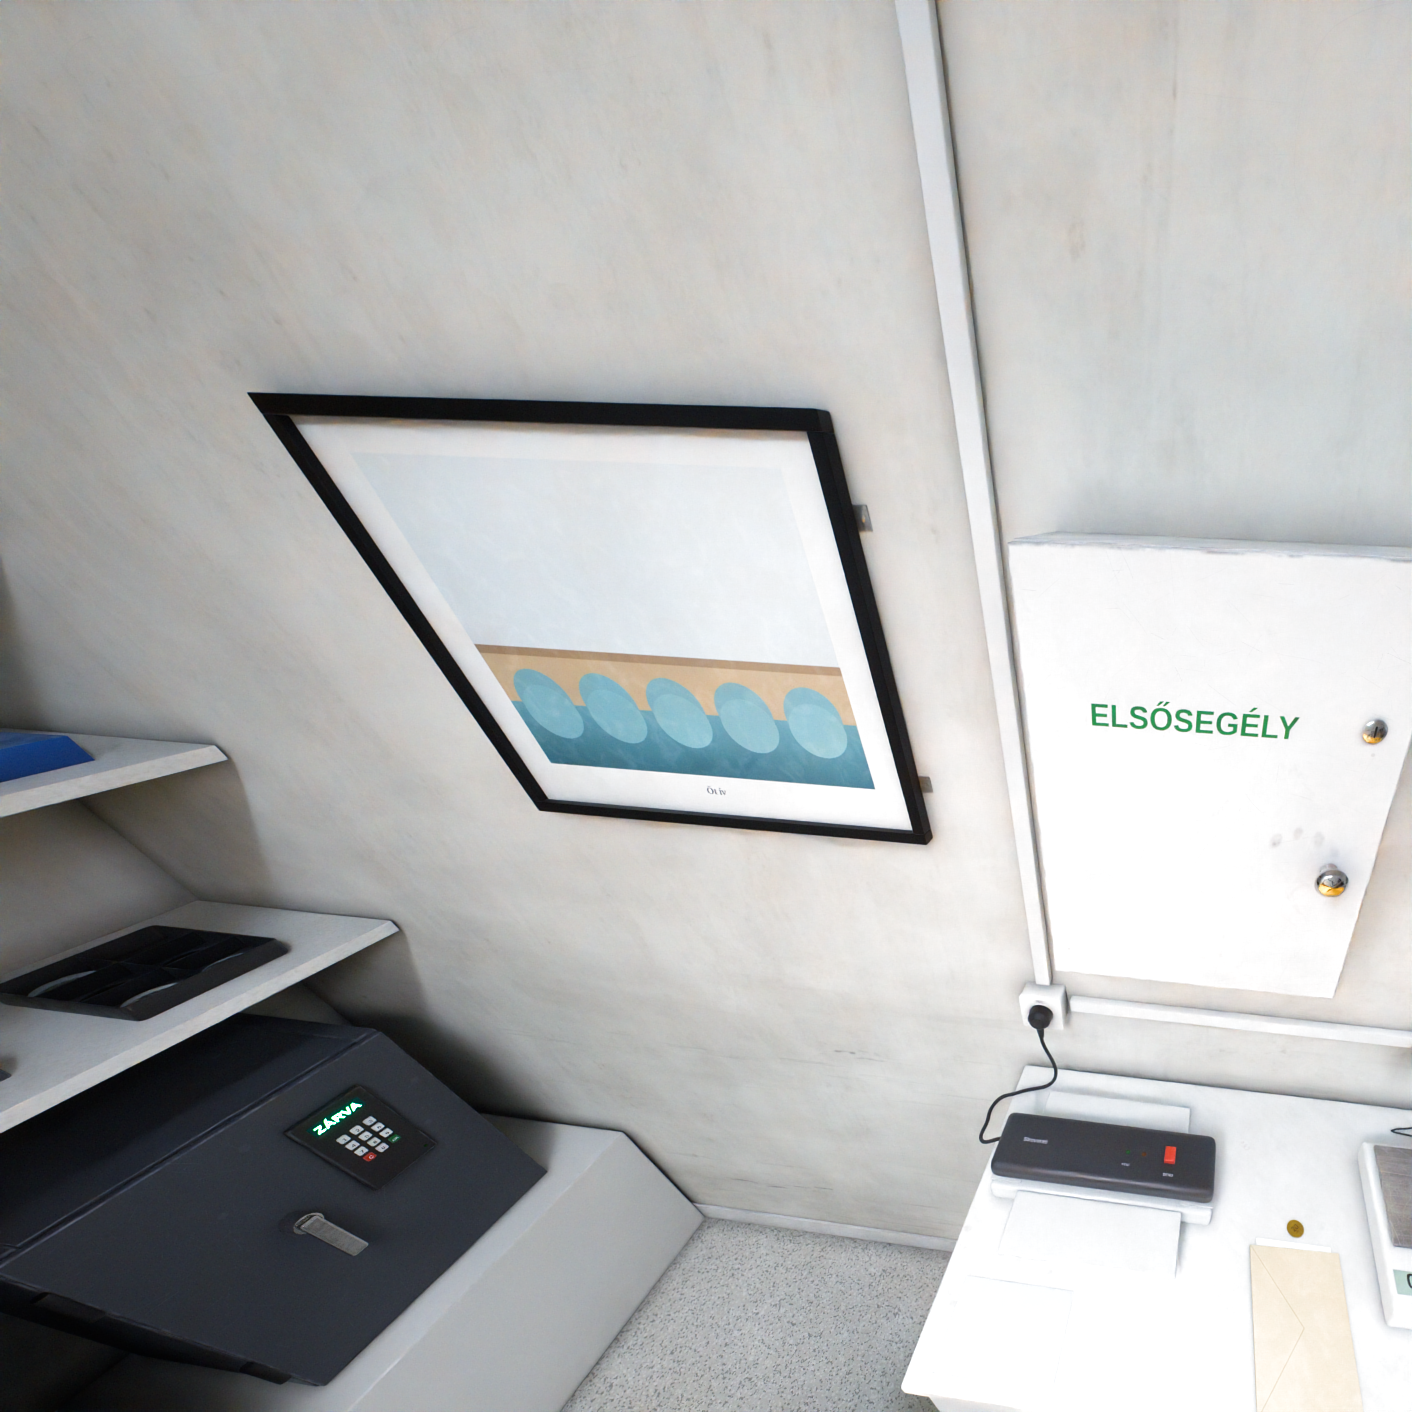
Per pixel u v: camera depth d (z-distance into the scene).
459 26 0.420
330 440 0.583
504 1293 1.220
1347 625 0.456
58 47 0.450
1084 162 0.424
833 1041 1.125
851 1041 1.118
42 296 0.548
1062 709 0.524
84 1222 0.782
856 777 0.748
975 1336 0.730
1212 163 0.418
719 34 0.409
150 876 1.037
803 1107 1.289
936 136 0.414
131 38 0.443
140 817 0.971
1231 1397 0.690
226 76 0.449
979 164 0.431
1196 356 0.480
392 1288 1.098
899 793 0.755
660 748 0.756
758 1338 1.486
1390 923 0.802
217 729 0.838
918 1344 0.723
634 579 0.630
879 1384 1.418
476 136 0.452
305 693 0.783
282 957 0.964
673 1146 1.484
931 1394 0.688
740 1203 1.655
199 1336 0.884
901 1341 1.491
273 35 0.433
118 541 0.685
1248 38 0.384
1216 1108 1.017
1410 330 0.456
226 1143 0.892
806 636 0.646
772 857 0.861
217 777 0.895
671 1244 1.614
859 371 0.511
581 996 1.133
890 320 0.488
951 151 0.425
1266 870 0.602
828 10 0.397
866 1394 1.402
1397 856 0.738
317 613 0.711
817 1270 1.619
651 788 0.796
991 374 0.502
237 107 0.458
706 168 0.448
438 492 0.600
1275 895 0.620
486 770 0.826
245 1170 0.913
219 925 1.026
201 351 0.560
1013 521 0.566
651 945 1.015
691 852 0.874
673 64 0.419
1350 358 0.470
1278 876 0.605
